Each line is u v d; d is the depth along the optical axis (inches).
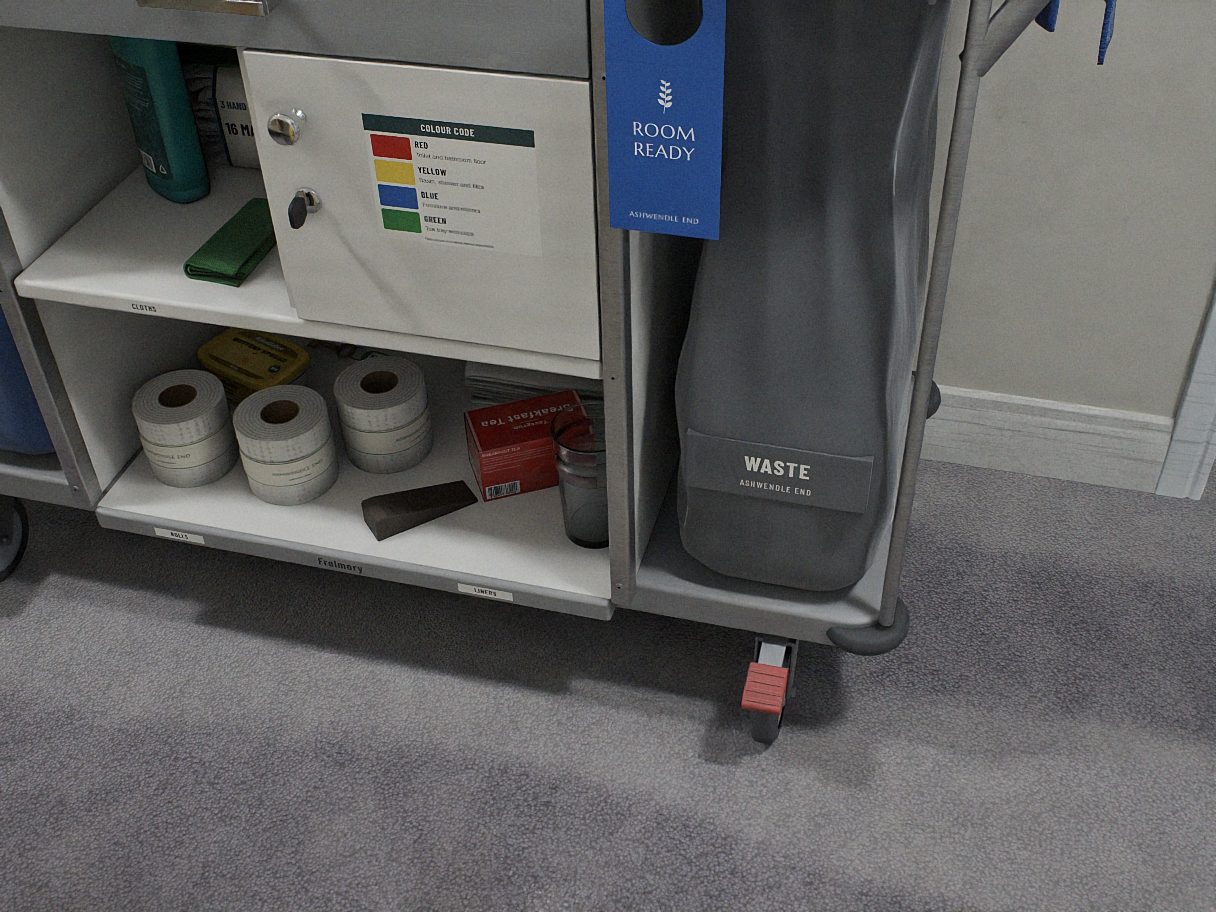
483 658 64.04
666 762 59.15
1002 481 72.85
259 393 60.75
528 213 44.41
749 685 55.43
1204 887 53.73
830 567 53.23
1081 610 65.47
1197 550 68.43
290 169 45.84
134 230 55.64
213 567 69.19
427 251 46.52
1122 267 64.71
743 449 49.96
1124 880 54.08
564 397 61.42
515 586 56.47
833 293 46.13
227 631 65.74
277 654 64.52
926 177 51.64
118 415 61.90
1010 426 71.58
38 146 53.56
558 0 39.40
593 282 45.51
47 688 63.18
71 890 54.85
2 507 66.89
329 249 47.61
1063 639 64.06
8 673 63.95
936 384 71.85
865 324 46.63
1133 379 68.46
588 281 45.54
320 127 44.43
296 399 60.37
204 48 57.00
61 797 58.40
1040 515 70.72
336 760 59.64
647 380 52.74
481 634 65.22
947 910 53.28
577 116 41.67
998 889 53.93
